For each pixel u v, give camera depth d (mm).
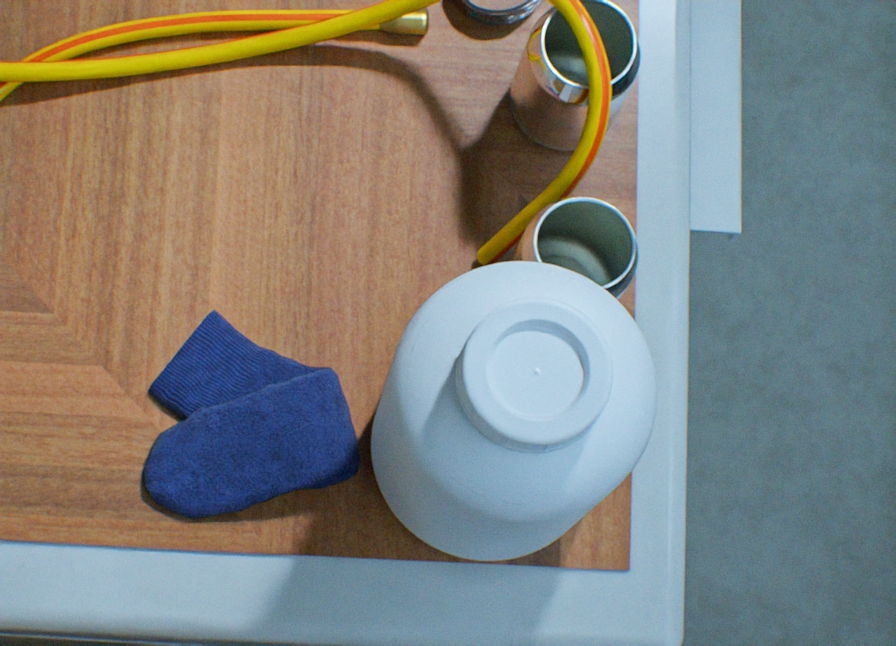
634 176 1356
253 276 1322
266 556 1290
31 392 1296
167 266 1319
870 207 2268
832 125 2284
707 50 1402
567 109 1271
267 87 1349
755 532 2184
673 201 1358
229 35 1354
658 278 1346
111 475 1289
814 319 2237
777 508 2191
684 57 1381
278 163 1339
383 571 1293
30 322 1305
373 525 1296
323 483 1293
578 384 1079
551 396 1077
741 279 2239
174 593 1280
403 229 1337
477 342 1074
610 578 1304
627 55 1306
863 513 2197
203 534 1287
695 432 2201
